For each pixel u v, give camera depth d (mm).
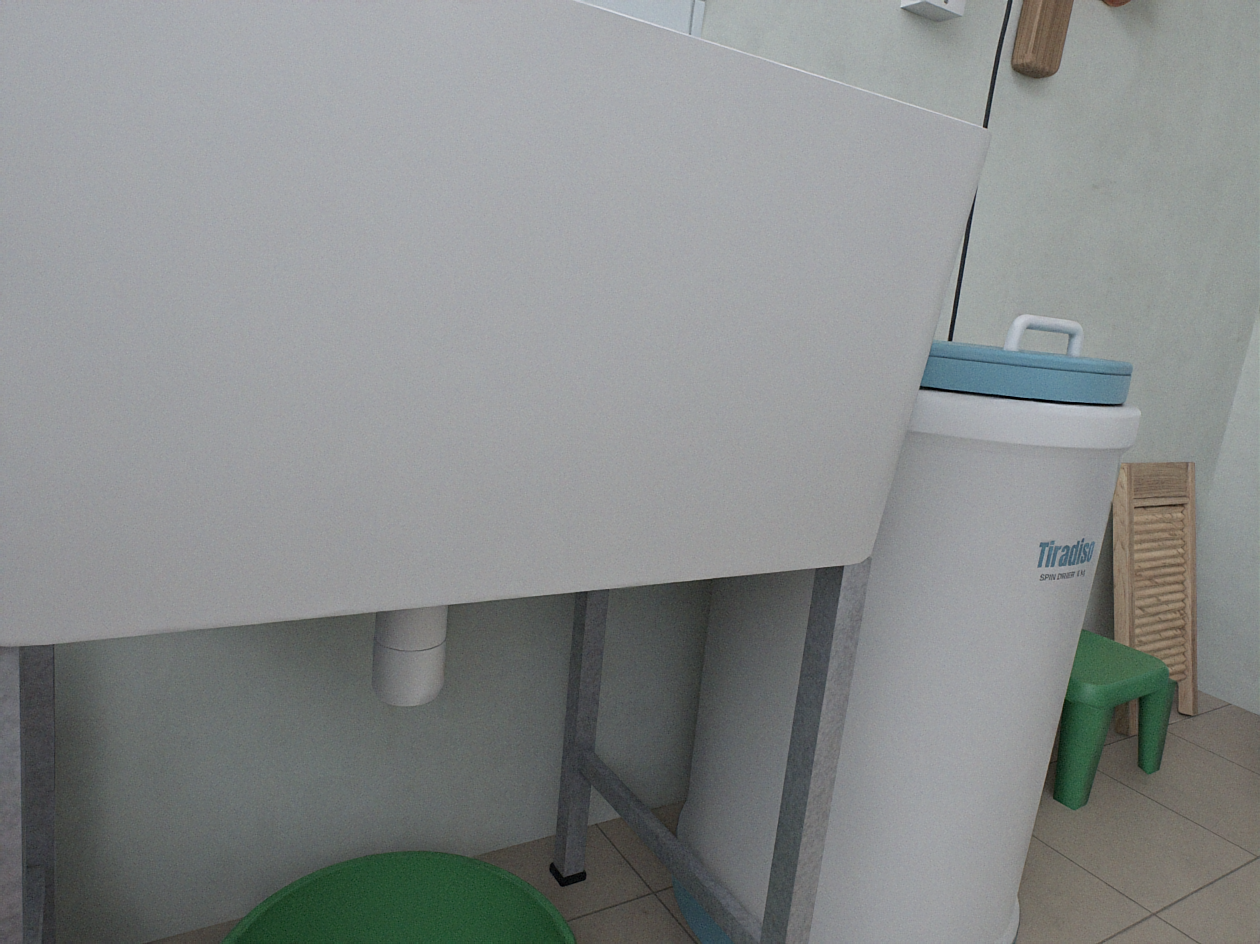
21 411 330
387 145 367
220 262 349
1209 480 1870
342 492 404
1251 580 1817
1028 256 1371
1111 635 1813
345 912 873
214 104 331
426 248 389
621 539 497
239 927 780
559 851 1063
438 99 372
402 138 369
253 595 398
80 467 346
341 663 939
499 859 1094
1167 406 1703
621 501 489
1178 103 1477
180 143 329
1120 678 1393
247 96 336
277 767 930
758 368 510
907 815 813
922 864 824
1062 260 1418
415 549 432
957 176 544
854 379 553
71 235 321
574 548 482
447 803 1054
